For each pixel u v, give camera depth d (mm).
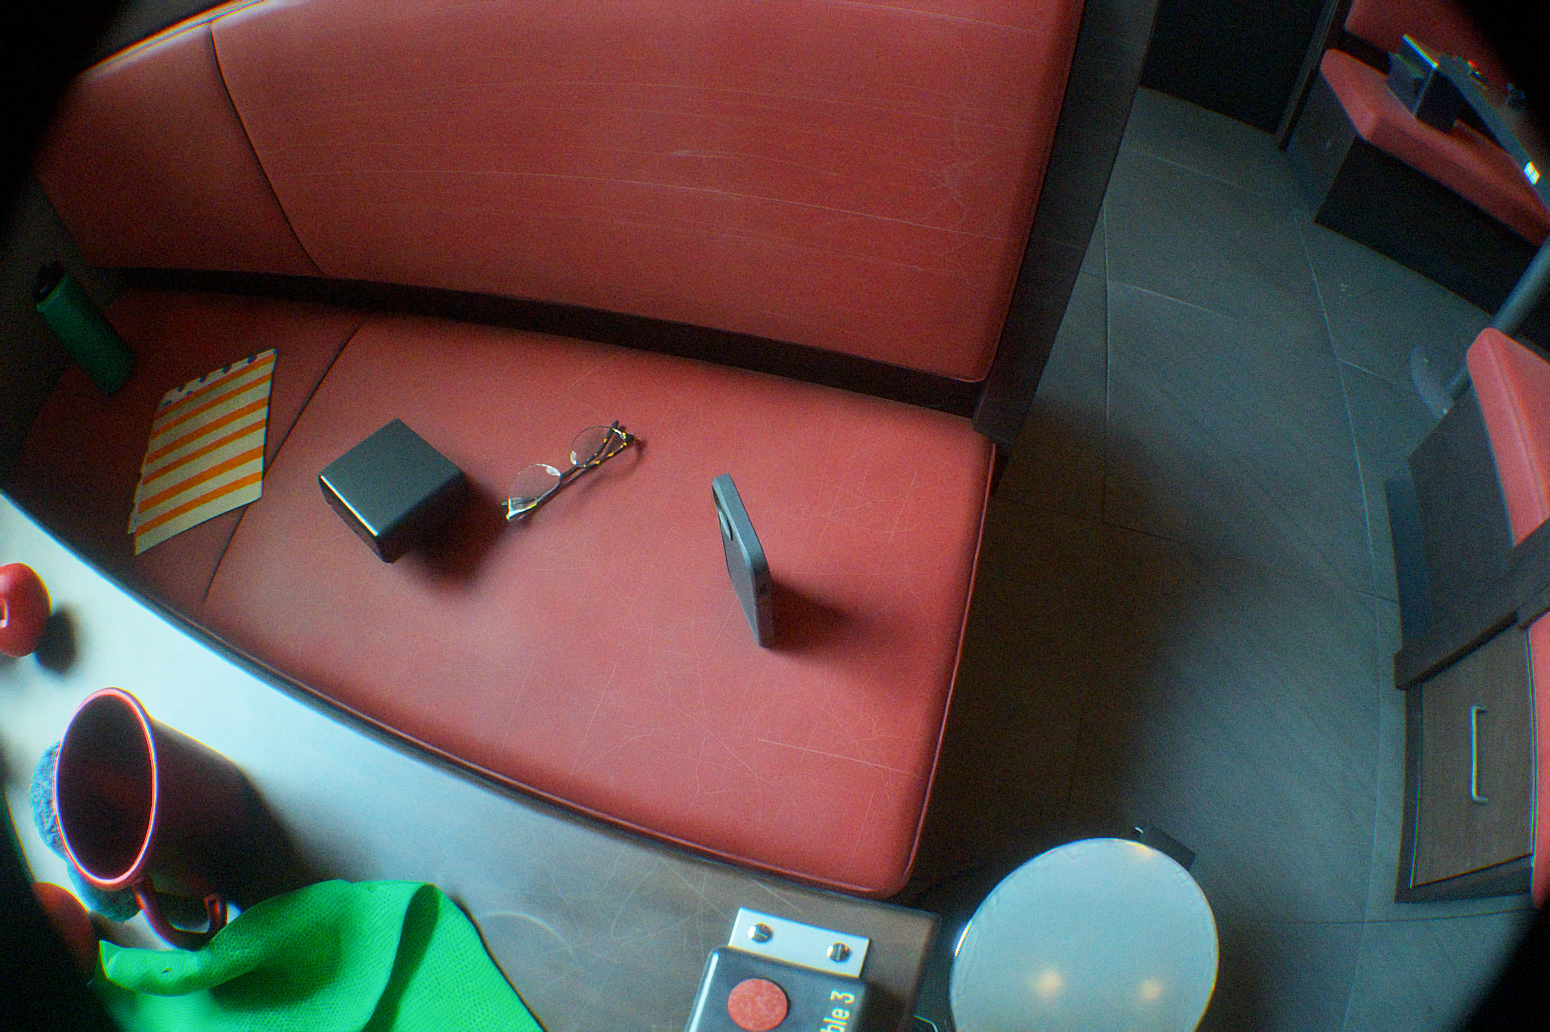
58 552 335
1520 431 766
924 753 578
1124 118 403
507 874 267
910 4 359
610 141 496
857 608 626
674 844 560
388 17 415
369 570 644
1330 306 1482
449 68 454
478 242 622
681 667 602
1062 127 425
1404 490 1142
